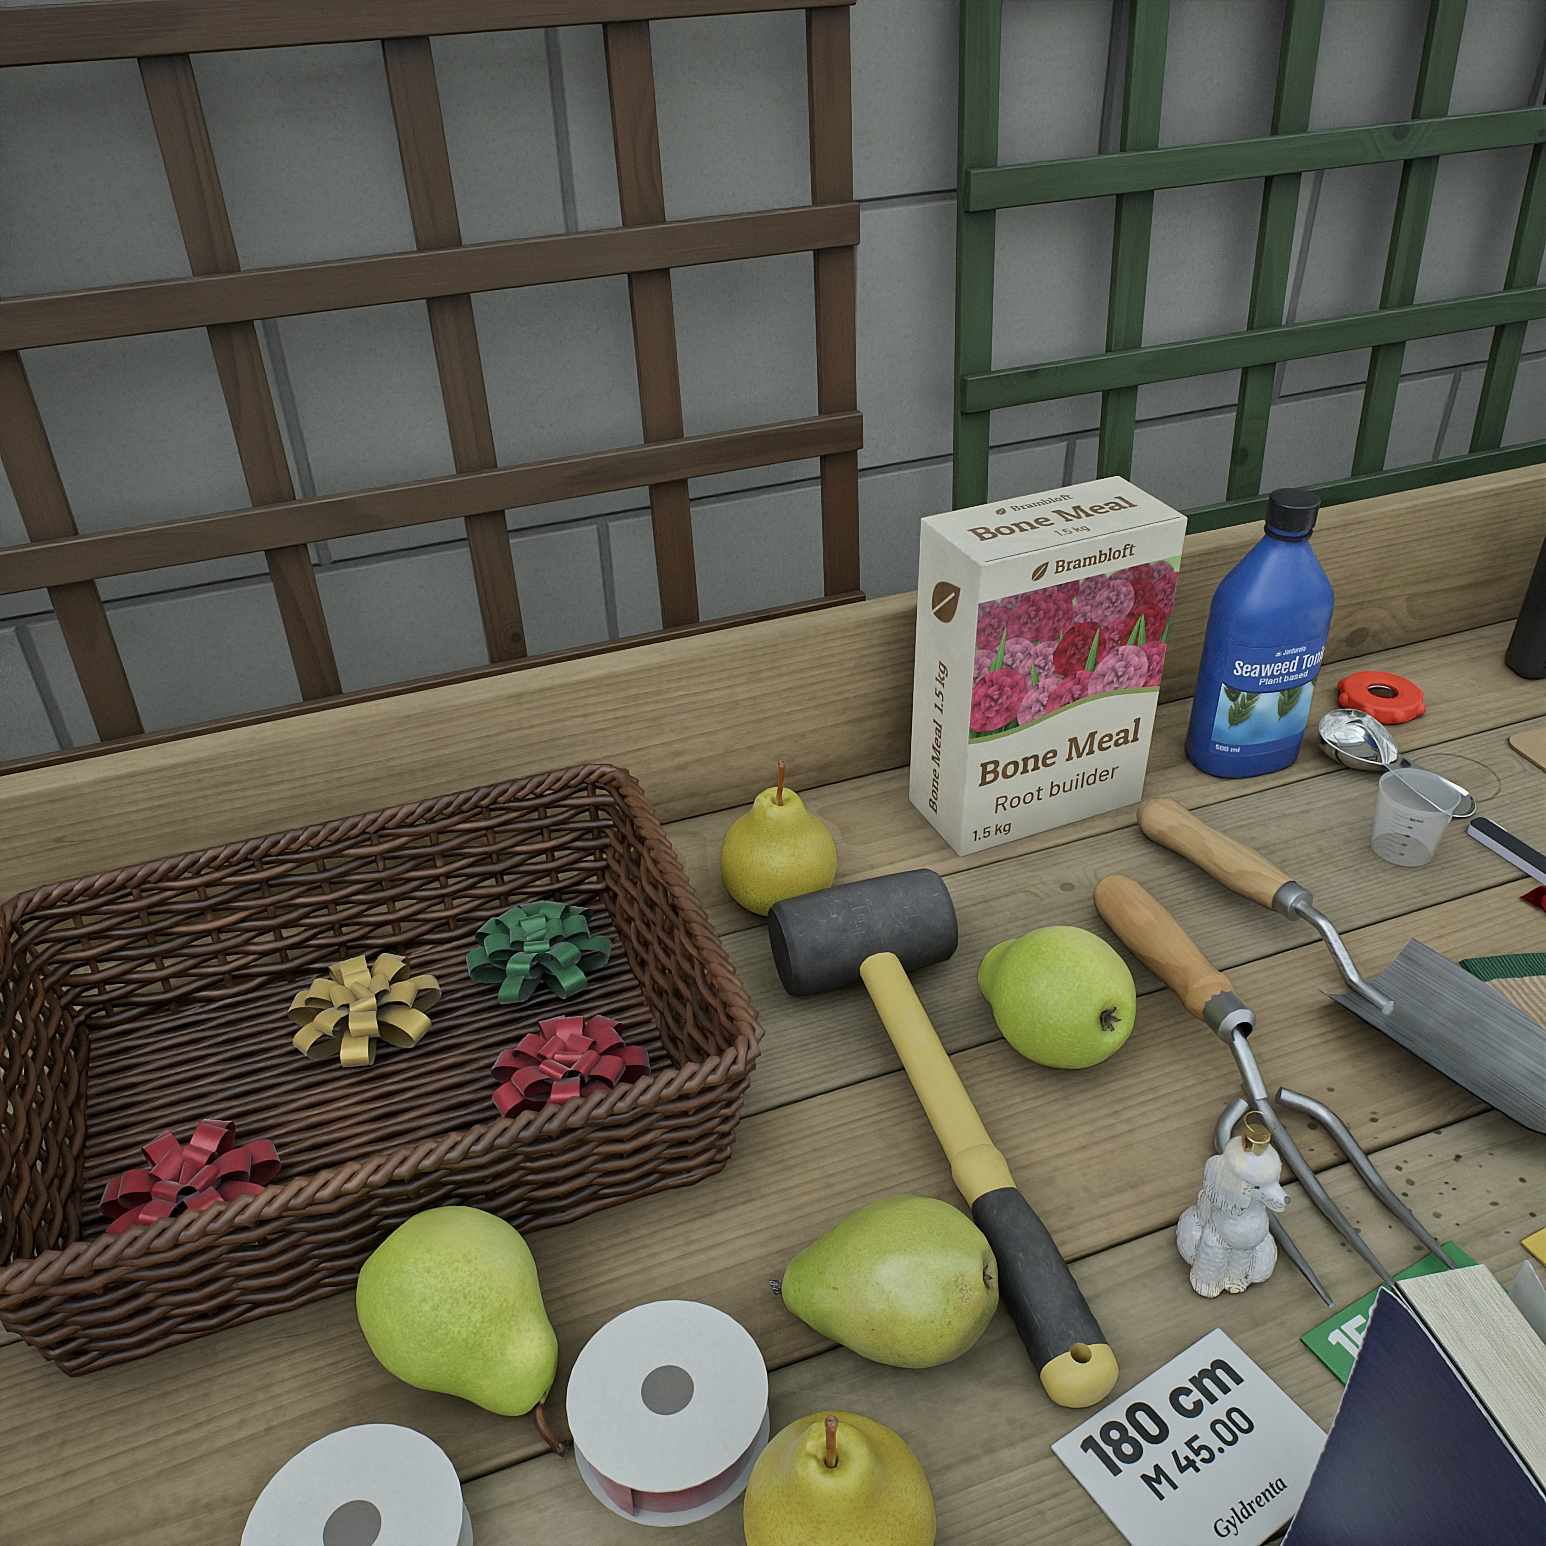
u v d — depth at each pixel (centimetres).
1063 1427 58.2
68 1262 54.8
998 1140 70.7
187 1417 59.5
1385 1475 45.8
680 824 93.3
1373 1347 44.8
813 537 122.9
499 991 76.7
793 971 76.5
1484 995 75.1
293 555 99.1
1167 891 86.4
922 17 101.8
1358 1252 64.1
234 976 79.4
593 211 101.0
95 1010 77.3
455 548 111.4
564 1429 58.6
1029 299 117.6
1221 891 86.3
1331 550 101.5
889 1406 59.1
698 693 88.3
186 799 79.6
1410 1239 65.3
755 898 82.2
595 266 95.7
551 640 119.1
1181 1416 58.2
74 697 106.9
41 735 107.6
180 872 75.7
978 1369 60.4
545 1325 58.8
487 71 93.5
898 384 117.6
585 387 108.0
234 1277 60.2
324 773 81.9
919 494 124.4
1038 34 105.5
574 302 104.1
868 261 110.6
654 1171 67.3
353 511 97.9
